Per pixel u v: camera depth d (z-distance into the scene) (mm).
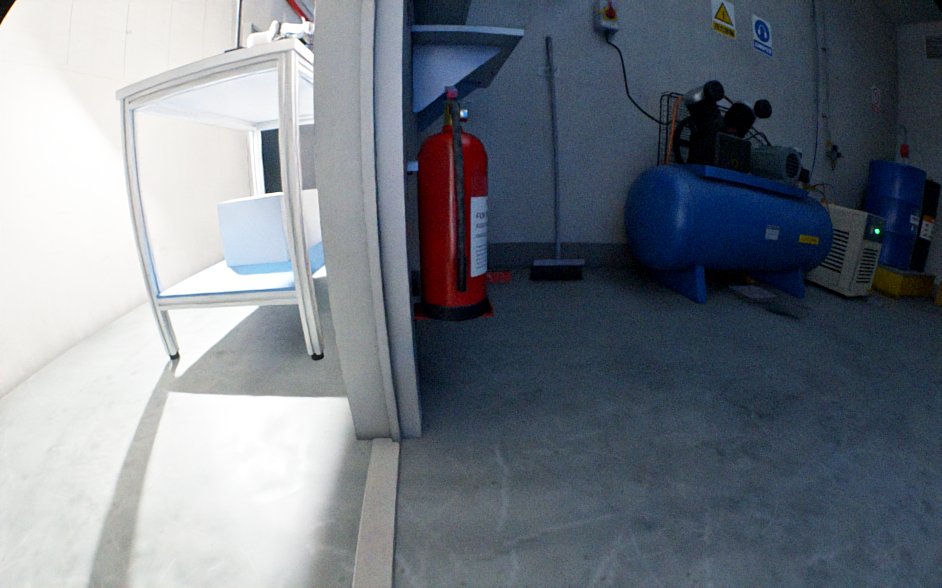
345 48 401
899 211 1495
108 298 1140
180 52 1380
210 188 2020
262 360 939
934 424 463
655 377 870
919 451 411
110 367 813
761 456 554
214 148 2002
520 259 1886
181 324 1168
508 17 1385
